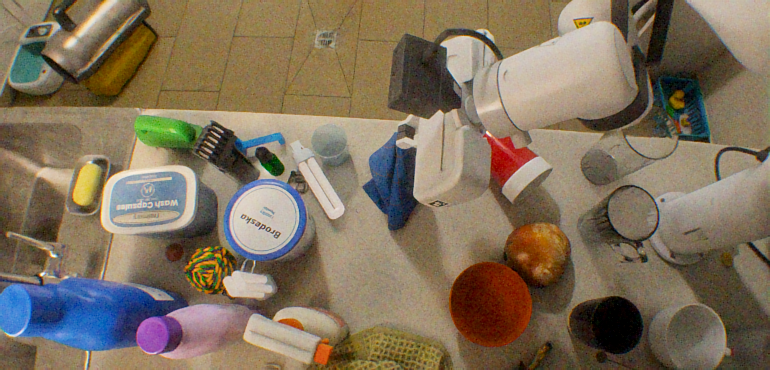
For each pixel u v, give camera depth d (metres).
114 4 1.531
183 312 0.439
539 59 0.333
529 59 0.342
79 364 0.590
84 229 0.654
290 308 0.497
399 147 0.513
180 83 1.757
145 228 0.553
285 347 0.367
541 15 1.817
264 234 0.538
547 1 1.840
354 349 0.590
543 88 0.332
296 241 0.534
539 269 0.571
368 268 0.626
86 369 0.587
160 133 0.659
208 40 1.818
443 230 0.640
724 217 0.476
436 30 1.802
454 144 0.402
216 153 0.516
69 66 1.445
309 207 0.655
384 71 1.748
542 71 0.329
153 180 0.574
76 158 0.894
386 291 0.615
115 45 1.606
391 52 1.774
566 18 0.379
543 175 0.630
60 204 0.943
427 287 0.616
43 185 0.958
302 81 1.743
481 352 0.588
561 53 0.318
